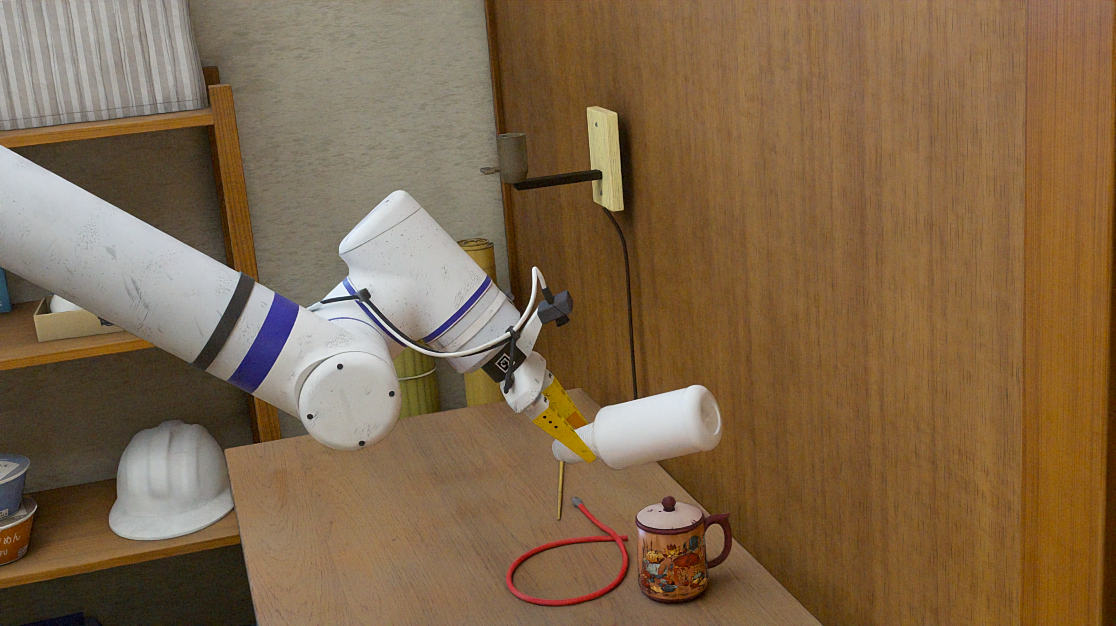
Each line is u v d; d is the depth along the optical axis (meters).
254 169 2.851
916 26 1.329
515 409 1.515
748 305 1.829
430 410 2.856
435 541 1.964
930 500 1.442
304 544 1.989
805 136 1.592
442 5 2.877
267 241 2.893
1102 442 1.125
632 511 2.007
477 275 1.519
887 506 1.536
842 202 1.529
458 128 2.948
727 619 1.687
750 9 1.683
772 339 1.770
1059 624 1.221
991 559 1.345
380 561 1.916
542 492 2.098
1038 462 1.215
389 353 1.443
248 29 2.782
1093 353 1.117
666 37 1.967
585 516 2.004
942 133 1.313
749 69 1.712
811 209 1.606
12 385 2.821
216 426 2.958
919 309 1.404
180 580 3.017
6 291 2.693
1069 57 1.090
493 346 1.498
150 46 2.407
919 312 1.405
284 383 1.343
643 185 2.158
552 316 1.524
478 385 2.897
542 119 2.662
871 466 1.559
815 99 1.554
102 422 2.889
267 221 2.884
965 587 1.400
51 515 2.733
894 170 1.410
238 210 2.433
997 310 1.270
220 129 2.391
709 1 1.799
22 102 2.370
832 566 1.700
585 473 2.155
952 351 1.356
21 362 2.395
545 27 2.547
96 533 2.632
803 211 1.627
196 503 2.645
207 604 3.047
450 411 2.474
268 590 1.859
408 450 2.309
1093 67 1.064
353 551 1.954
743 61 1.726
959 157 1.292
